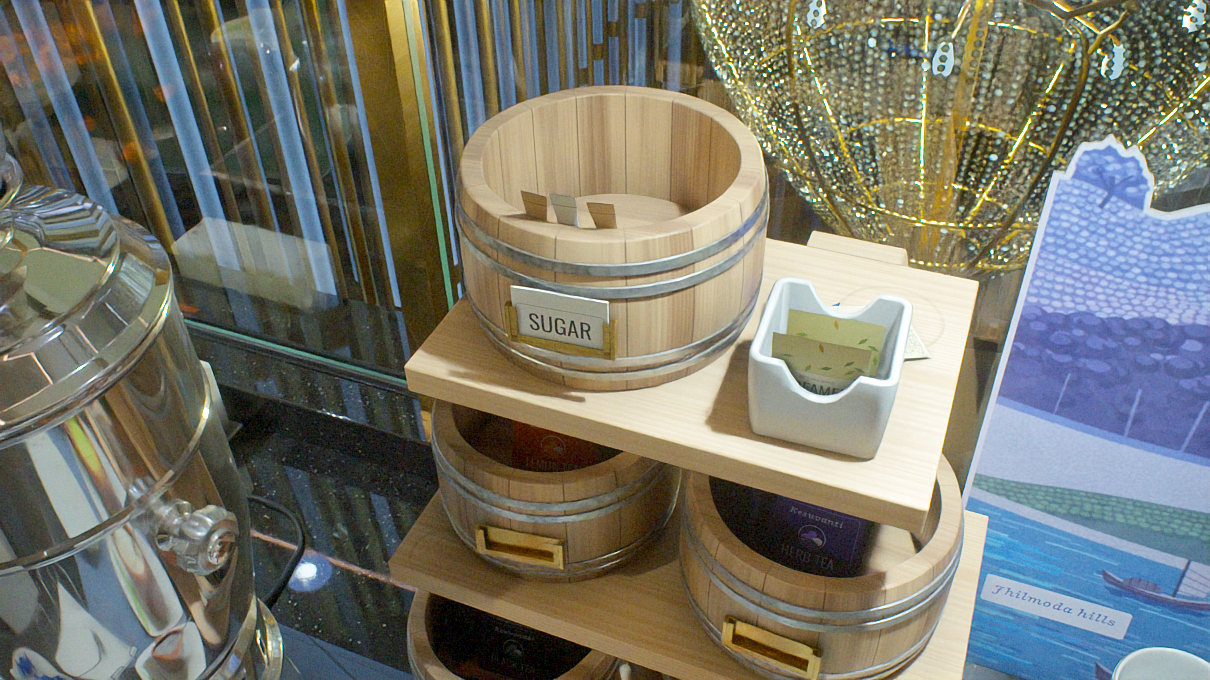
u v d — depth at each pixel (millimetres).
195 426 661
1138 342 773
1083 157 725
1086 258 757
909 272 702
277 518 1136
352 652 1003
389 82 906
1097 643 915
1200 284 736
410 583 800
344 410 1176
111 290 585
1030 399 828
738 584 661
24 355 542
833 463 571
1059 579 898
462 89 2236
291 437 1229
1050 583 904
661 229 557
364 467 1190
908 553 749
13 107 1555
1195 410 781
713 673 715
